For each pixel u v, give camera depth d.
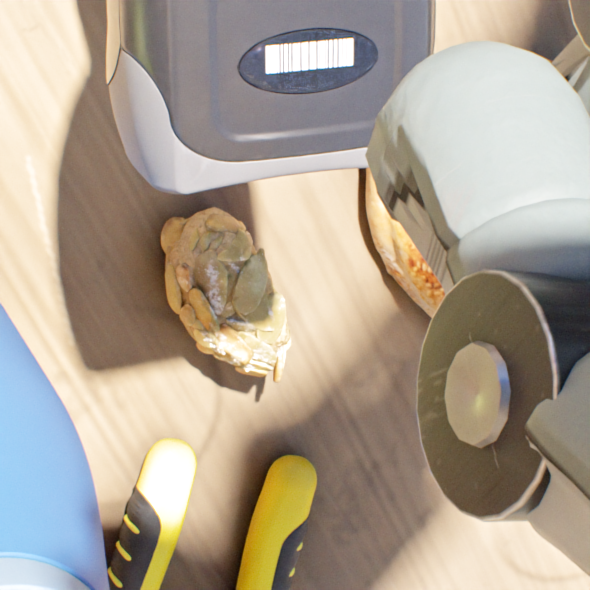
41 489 0.268
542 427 0.073
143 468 0.494
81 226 0.467
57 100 0.452
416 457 0.543
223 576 0.527
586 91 0.102
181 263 0.457
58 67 0.449
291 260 0.499
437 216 0.085
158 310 0.486
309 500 0.514
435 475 0.083
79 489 0.283
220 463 0.512
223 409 0.506
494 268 0.081
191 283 0.457
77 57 0.450
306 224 0.496
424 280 0.493
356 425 0.529
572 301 0.077
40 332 0.473
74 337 0.478
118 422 0.493
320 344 0.513
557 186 0.083
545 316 0.075
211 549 0.522
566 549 0.075
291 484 0.508
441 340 0.083
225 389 0.504
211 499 0.516
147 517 0.491
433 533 0.556
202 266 0.455
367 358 0.522
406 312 0.522
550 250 0.080
